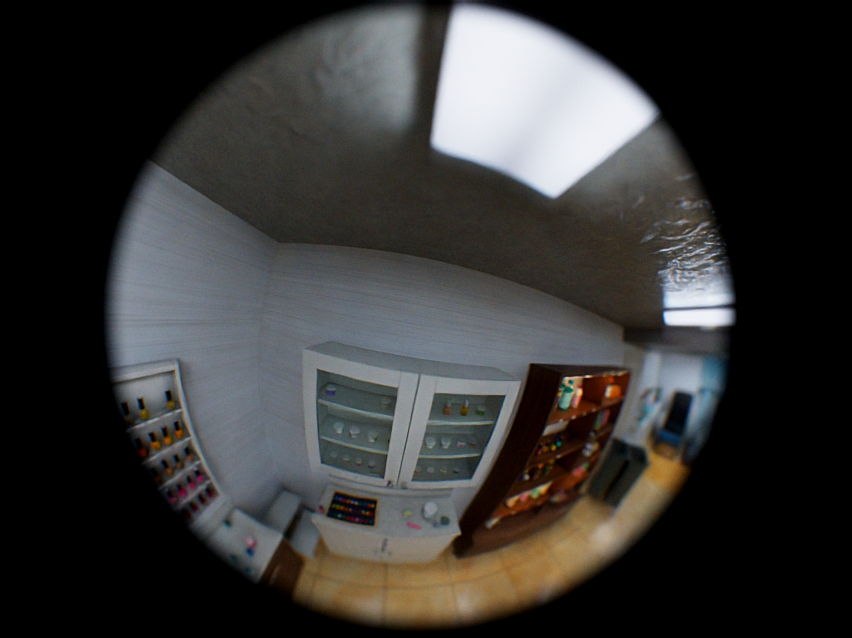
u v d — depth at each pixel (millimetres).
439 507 535
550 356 723
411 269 672
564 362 733
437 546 337
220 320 350
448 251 568
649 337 534
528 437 532
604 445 563
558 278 511
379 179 258
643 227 104
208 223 210
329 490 512
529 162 119
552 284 590
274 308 611
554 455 495
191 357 210
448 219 373
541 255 406
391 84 70
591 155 63
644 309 361
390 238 538
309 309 629
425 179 248
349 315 645
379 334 653
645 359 945
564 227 250
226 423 313
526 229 318
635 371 1015
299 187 260
